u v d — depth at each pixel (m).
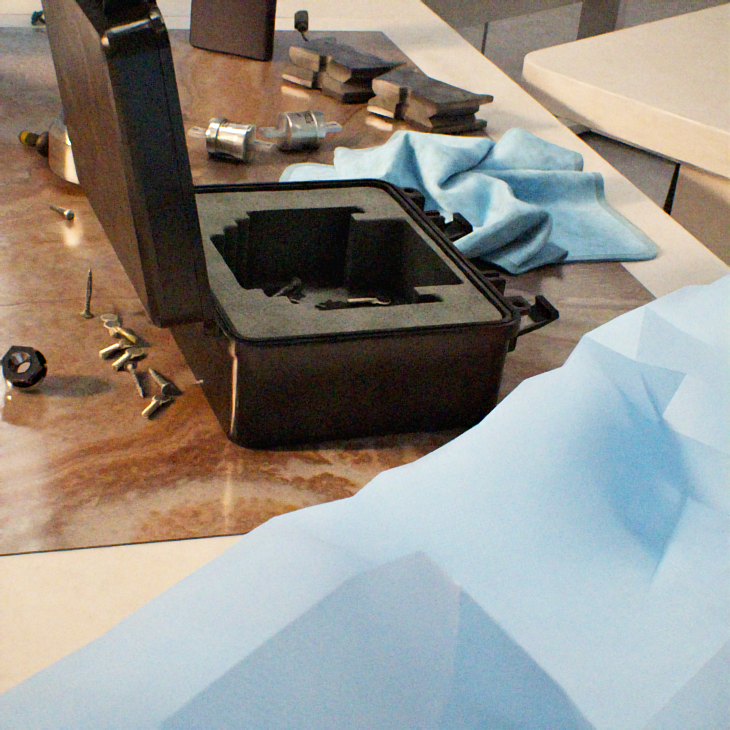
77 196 1.116
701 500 0.624
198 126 1.267
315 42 1.398
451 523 0.582
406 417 0.858
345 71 1.341
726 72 1.557
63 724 0.371
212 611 0.458
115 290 0.989
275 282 0.987
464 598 0.223
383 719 0.267
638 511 0.605
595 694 0.491
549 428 0.612
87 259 1.026
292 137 1.223
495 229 1.062
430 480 0.590
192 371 0.895
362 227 0.967
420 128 1.302
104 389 0.878
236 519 0.777
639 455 0.624
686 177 1.523
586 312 1.030
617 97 1.459
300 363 0.817
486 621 0.224
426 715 0.264
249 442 0.832
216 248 0.927
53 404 0.858
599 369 0.642
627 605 0.559
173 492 0.793
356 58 1.368
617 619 0.550
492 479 0.590
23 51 1.393
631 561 0.579
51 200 1.105
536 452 0.601
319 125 1.232
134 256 0.785
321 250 0.988
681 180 1.528
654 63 1.560
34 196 1.109
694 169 1.515
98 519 0.766
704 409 0.633
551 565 0.573
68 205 1.100
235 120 1.289
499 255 1.079
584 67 1.524
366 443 0.854
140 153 0.734
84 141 0.859
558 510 0.586
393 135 1.270
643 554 0.585
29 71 1.346
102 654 0.429
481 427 0.620
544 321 0.898
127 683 0.411
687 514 0.612
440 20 1.621
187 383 0.893
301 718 0.272
